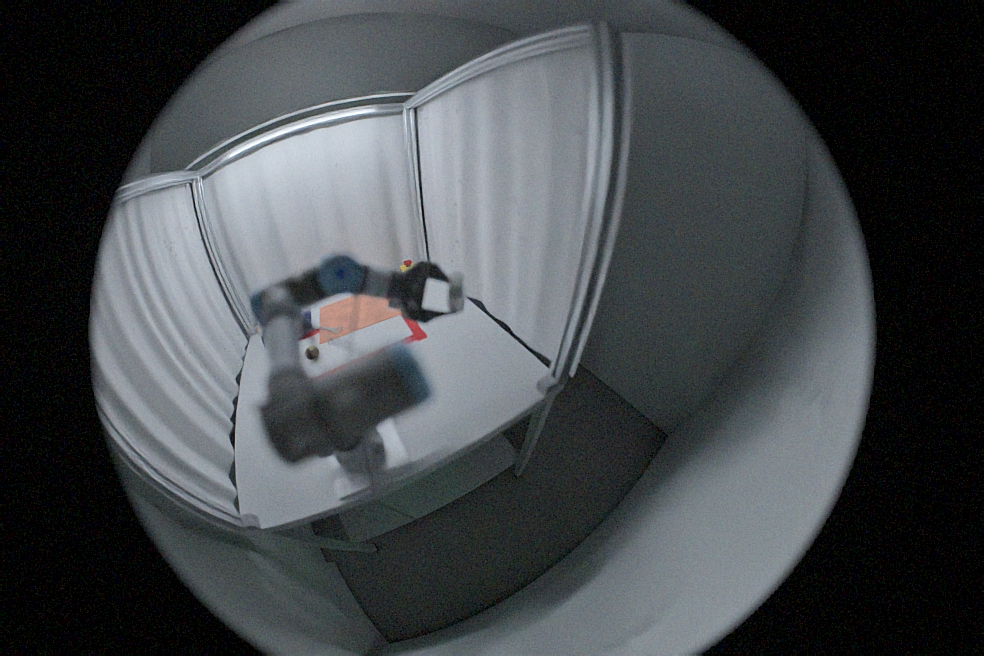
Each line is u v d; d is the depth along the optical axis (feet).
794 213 0.914
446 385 2.136
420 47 1.806
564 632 0.696
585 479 3.945
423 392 0.689
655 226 3.258
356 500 1.321
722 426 1.833
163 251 0.723
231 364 1.985
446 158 2.341
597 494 3.666
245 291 2.479
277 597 0.696
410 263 3.574
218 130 0.910
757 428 1.013
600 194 1.037
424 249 3.805
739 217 1.876
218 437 1.191
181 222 0.957
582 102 0.924
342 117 1.894
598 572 1.487
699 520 0.936
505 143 1.599
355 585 2.168
